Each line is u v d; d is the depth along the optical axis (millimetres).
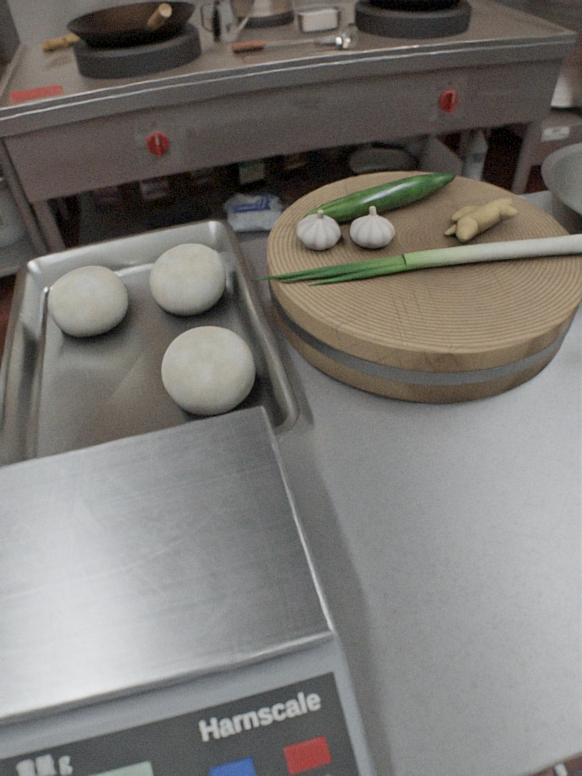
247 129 1567
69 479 389
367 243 608
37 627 315
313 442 537
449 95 1625
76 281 635
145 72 1479
